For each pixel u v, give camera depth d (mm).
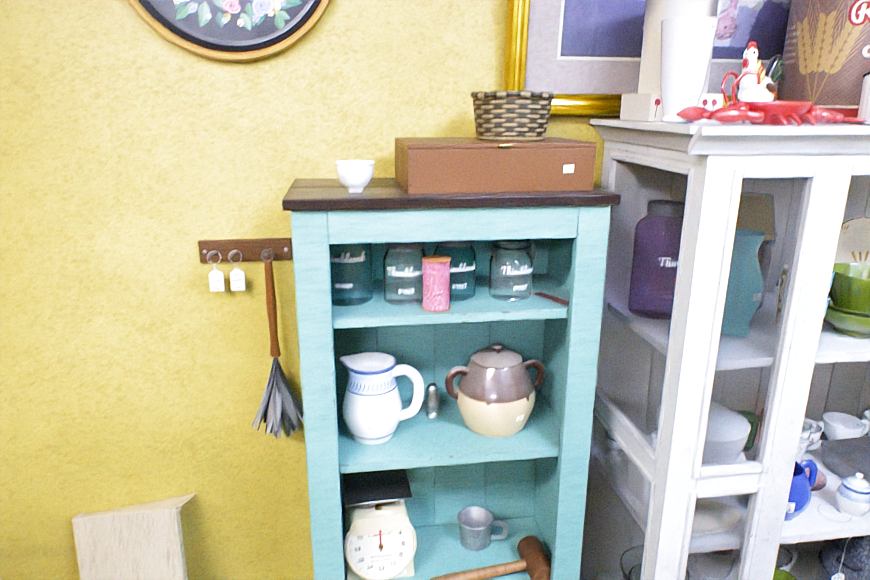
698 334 1064
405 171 1096
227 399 1417
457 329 1429
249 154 1272
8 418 1356
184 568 1402
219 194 1286
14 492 1406
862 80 1125
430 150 1062
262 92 1242
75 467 1411
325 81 1253
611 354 1467
